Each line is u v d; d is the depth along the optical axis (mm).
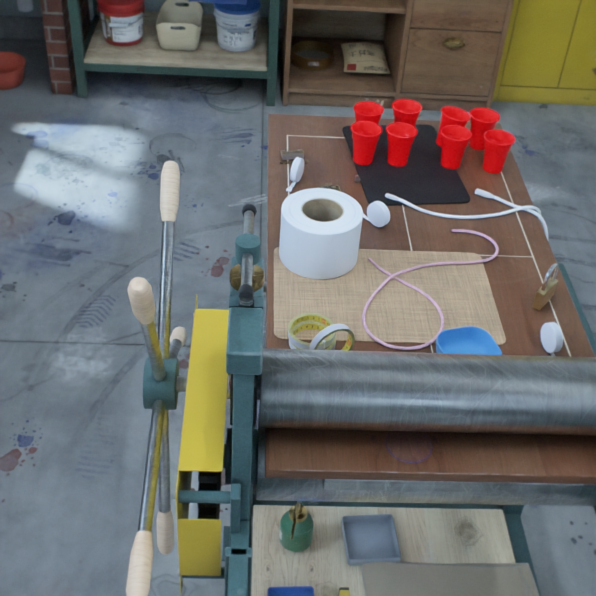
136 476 2340
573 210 3468
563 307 1631
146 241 3145
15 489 2284
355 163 1976
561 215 3436
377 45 4201
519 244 1779
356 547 1974
